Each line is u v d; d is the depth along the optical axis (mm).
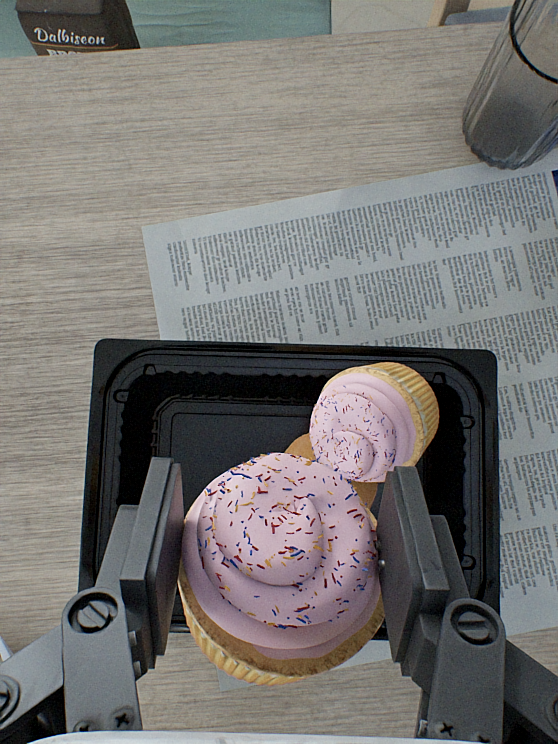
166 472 150
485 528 332
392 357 346
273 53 414
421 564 130
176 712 365
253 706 365
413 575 129
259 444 381
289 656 153
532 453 380
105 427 344
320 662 154
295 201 401
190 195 403
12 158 407
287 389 366
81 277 397
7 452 384
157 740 94
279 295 394
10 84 413
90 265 398
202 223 400
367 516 164
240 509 151
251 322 392
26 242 400
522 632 368
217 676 367
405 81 410
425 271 394
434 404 316
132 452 354
